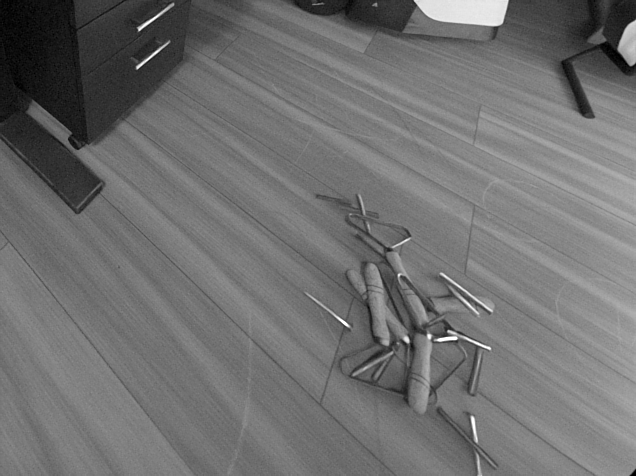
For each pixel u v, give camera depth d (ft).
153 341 2.242
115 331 2.268
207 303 2.389
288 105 3.626
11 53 3.059
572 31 4.751
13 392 2.070
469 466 1.943
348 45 4.363
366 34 4.536
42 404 2.039
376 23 4.352
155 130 3.331
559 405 2.128
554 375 2.229
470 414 2.060
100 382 2.107
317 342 2.280
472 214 2.920
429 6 4.090
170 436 1.972
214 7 4.843
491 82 4.009
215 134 3.328
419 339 2.193
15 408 2.026
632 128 3.633
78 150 3.150
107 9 2.322
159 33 3.051
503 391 2.167
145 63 3.094
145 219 2.746
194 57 4.088
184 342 2.245
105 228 2.690
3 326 2.272
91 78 2.535
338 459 1.943
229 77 3.877
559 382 2.205
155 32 2.986
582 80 4.096
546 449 1.991
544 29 4.759
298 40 4.394
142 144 3.216
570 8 5.140
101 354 2.191
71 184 2.782
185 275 2.495
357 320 2.372
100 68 2.568
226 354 2.215
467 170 3.202
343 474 1.907
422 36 4.552
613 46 3.757
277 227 2.753
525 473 1.923
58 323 2.288
